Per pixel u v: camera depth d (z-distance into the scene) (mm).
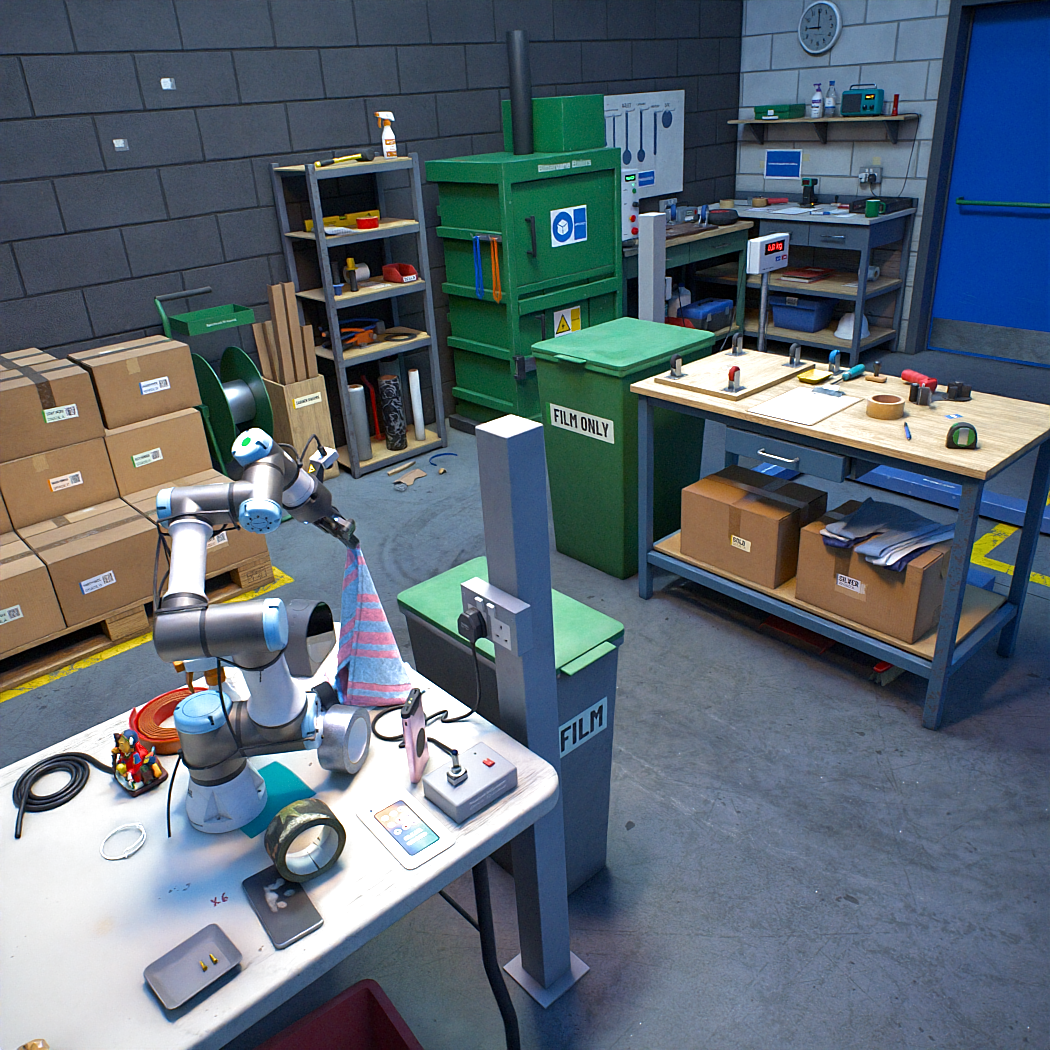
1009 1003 1873
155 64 3831
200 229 4159
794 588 3007
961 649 2664
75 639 3410
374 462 4733
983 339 5864
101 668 3219
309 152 4406
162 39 3821
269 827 1318
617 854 2299
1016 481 4173
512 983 1985
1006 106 5320
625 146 5770
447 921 2144
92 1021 1150
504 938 2091
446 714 1666
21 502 3357
